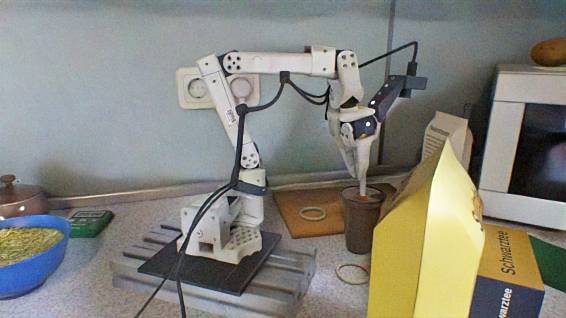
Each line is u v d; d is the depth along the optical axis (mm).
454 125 684
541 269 494
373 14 769
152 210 691
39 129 657
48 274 452
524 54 911
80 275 495
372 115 466
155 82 689
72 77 647
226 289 395
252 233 477
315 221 624
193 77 692
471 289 241
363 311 428
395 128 868
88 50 642
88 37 636
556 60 709
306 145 816
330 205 686
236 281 408
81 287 470
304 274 442
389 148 880
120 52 657
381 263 264
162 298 444
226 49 707
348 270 507
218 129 749
